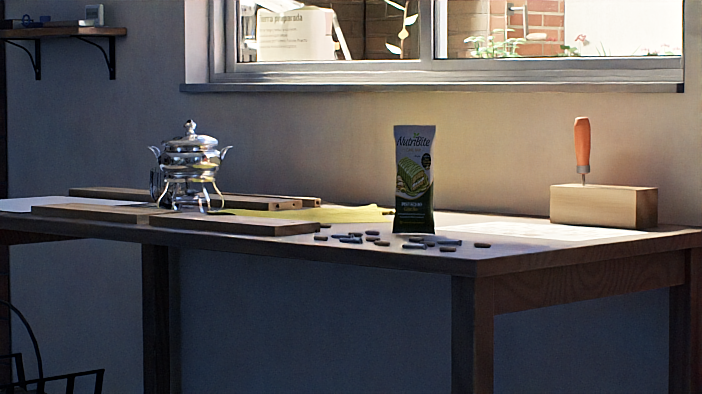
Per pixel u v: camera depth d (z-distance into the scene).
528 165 3.305
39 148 4.448
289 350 3.813
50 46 4.390
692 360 2.970
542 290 2.668
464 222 3.123
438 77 3.556
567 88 3.201
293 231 2.892
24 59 4.475
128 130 4.180
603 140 3.177
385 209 3.411
